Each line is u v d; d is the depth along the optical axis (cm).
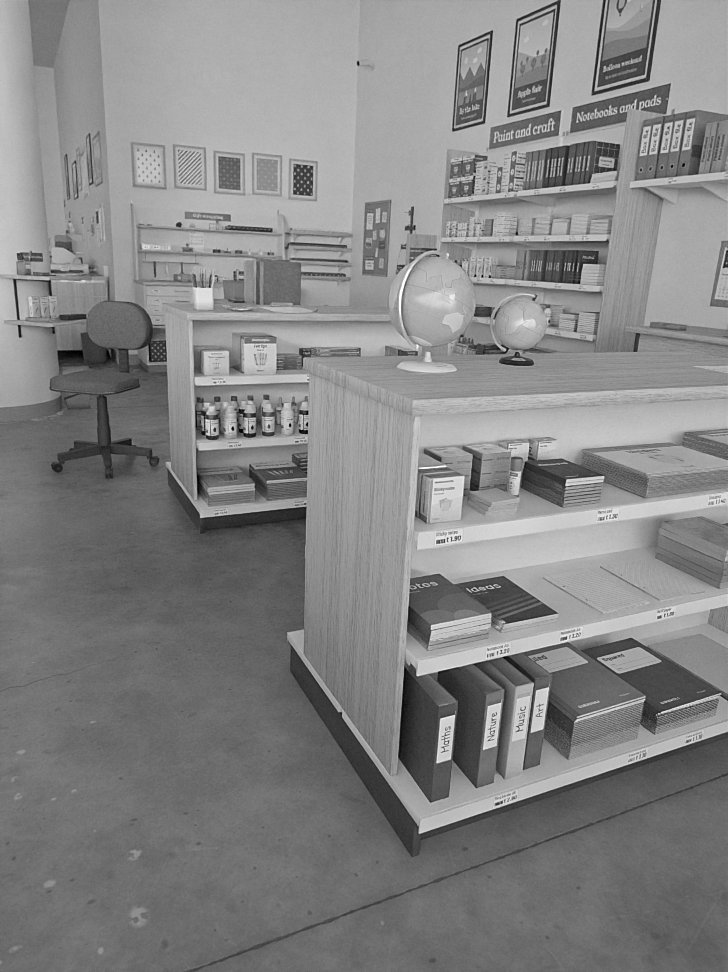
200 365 315.8
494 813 161.2
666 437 198.1
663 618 171.4
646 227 438.5
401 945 130.3
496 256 587.0
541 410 176.9
